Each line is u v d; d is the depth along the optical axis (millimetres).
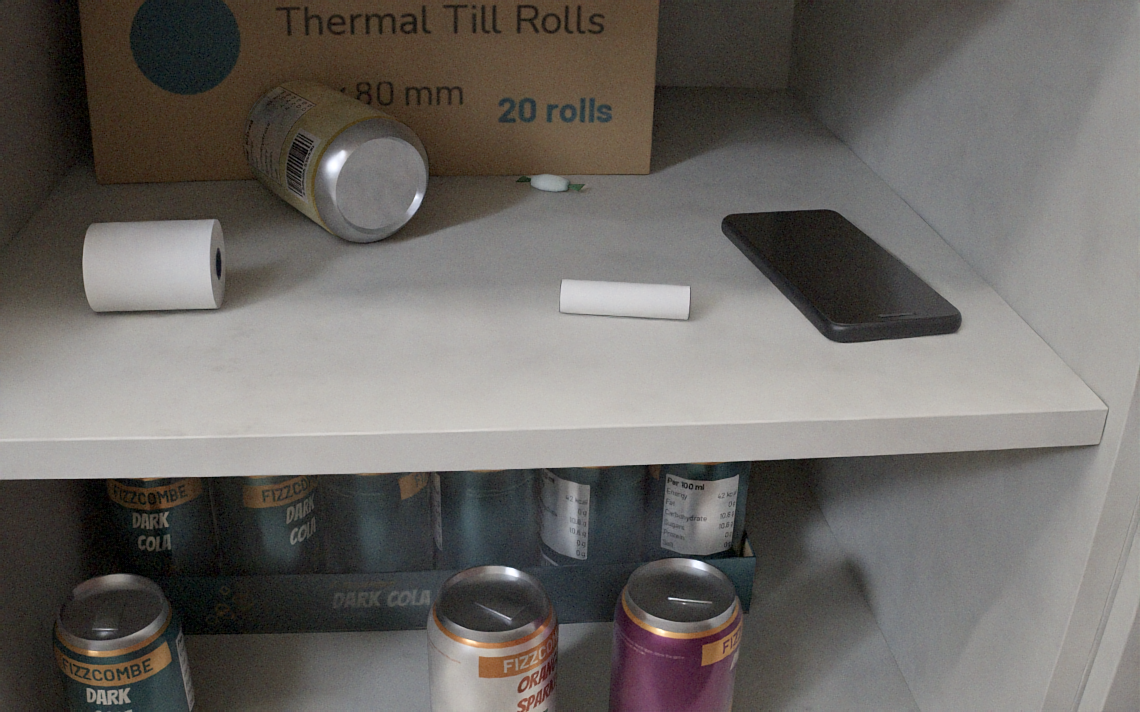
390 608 739
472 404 470
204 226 523
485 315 543
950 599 653
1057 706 544
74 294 551
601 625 760
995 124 584
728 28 917
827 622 768
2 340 505
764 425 466
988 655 603
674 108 872
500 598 601
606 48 691
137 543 702
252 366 492
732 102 894
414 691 699
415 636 744
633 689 609
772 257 592
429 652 600
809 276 572
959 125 627
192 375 483
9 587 594
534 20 678
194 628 731
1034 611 553
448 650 582
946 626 658
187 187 689
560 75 695
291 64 672
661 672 594
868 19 756
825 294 554
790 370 505
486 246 617
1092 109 489
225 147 690
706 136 810
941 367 512
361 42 672
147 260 513
